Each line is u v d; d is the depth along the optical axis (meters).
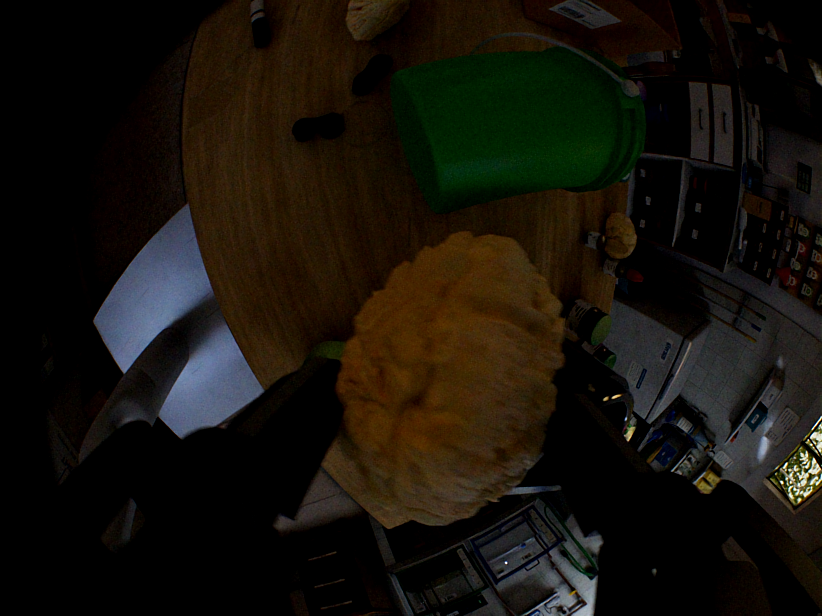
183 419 0.301
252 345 0.239
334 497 1.641
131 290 0.134
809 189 0.396
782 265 0.884
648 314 1.601
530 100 0.117
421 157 0.161
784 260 0.855
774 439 1.180
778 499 1.089
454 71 0.099
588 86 0.113
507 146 0.142
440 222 0.293
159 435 0.597
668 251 1.748
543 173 0.176
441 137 0.124
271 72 0.076
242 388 0.377
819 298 0.647
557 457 0.070
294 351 0.277
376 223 0.255
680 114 0.956
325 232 0.229
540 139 0.142
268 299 0.228
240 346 0.229
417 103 0.105
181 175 0.303
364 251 0.266
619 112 0.126
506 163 0.155
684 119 0.960
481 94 0.109
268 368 0.265
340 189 0.211
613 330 1.913
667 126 0.936
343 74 0.125
